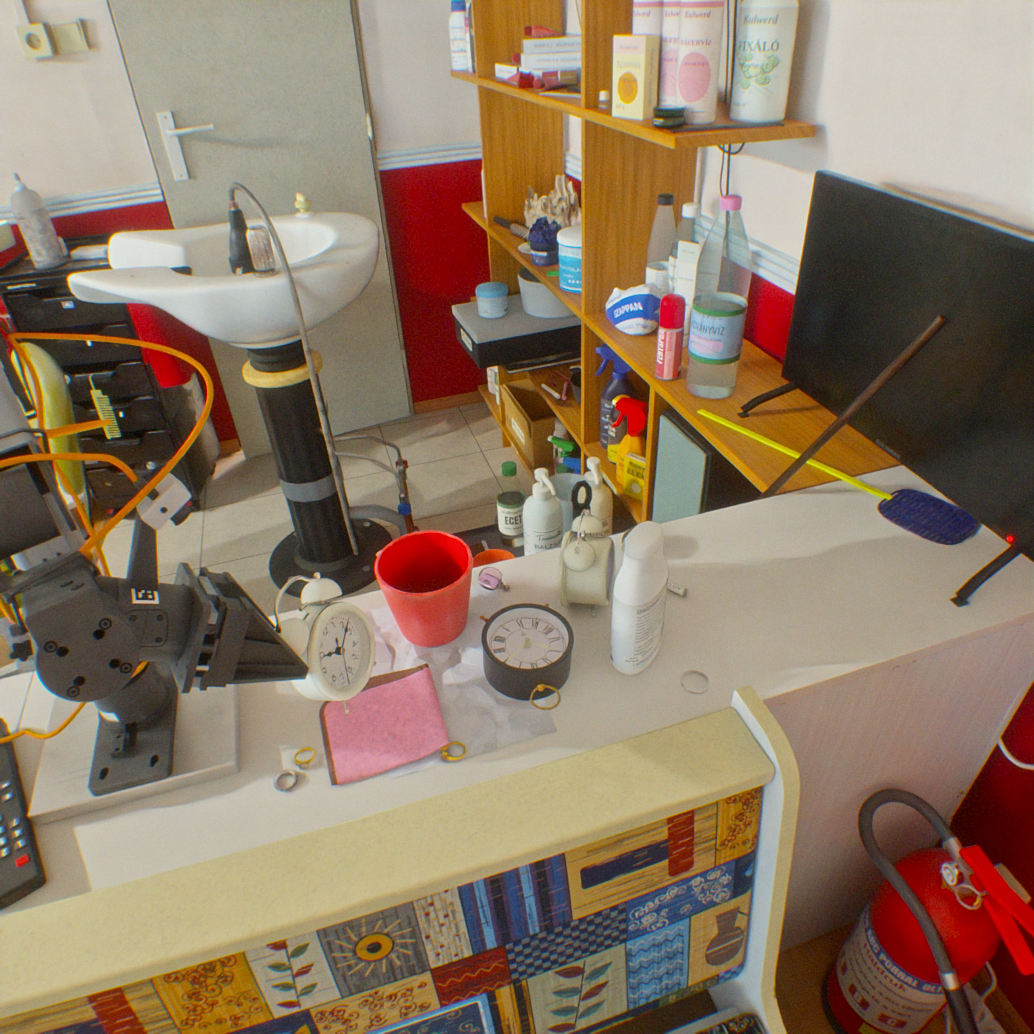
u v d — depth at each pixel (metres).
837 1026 1.130
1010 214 0.849
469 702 0.747
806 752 0.830
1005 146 0.832
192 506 2.382
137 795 0.666
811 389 1.126
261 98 2.091
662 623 0.762
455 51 2.145
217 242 1.771
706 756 0.657
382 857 0.595
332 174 2.291
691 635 0.807
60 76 1.951
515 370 2.100
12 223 2.110
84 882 0.605
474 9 1.849
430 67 2.240
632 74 1.171
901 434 0.960
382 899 0.570
